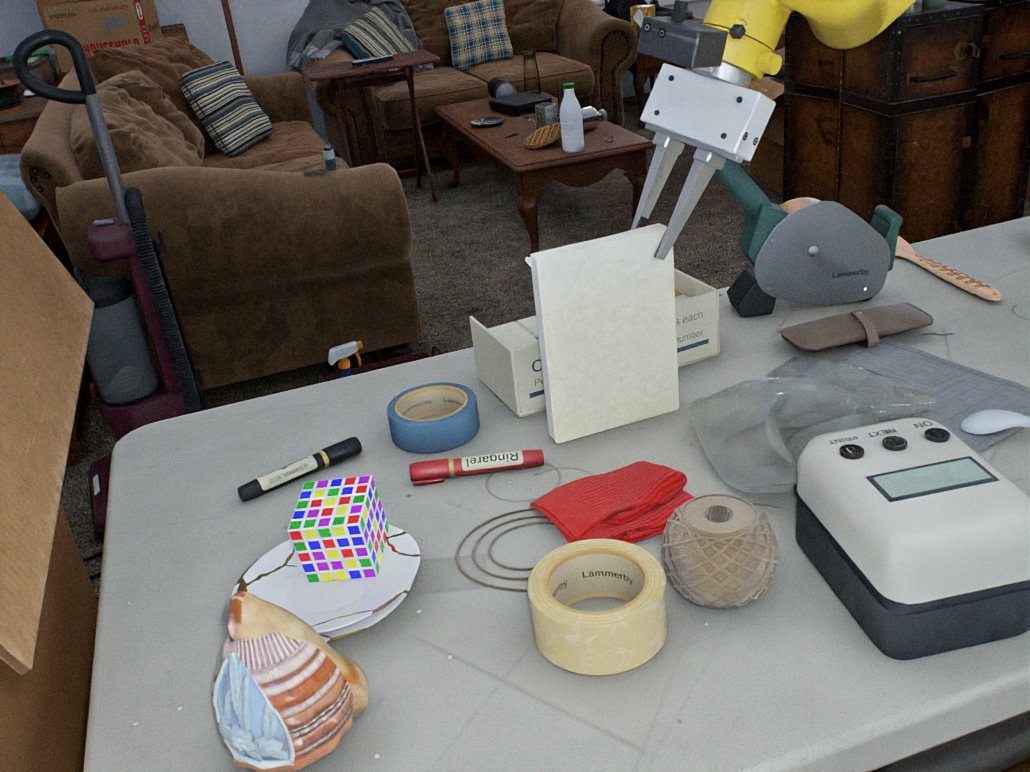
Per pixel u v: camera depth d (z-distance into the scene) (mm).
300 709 643
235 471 1074
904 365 1121
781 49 4957
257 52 5539
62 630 993
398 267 2865
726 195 4232
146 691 778
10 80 3609
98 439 2810
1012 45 2890
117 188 2185
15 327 807
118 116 2870
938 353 1142
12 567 580
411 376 1240
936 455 755
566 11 5384
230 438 1144
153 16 4709
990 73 2891
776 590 804
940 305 1259
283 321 2826
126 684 787
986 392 1047
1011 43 2886
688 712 698
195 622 848
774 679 717
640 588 786
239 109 3943
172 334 2241
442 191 4785
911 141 2834
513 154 3692
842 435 795
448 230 4217
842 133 3044
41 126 2747
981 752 1434
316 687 650
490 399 1161
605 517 884
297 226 2621
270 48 5552
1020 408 1012
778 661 733
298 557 838
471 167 5147
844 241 1249
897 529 685
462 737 700
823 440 795
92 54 3703
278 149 3928
